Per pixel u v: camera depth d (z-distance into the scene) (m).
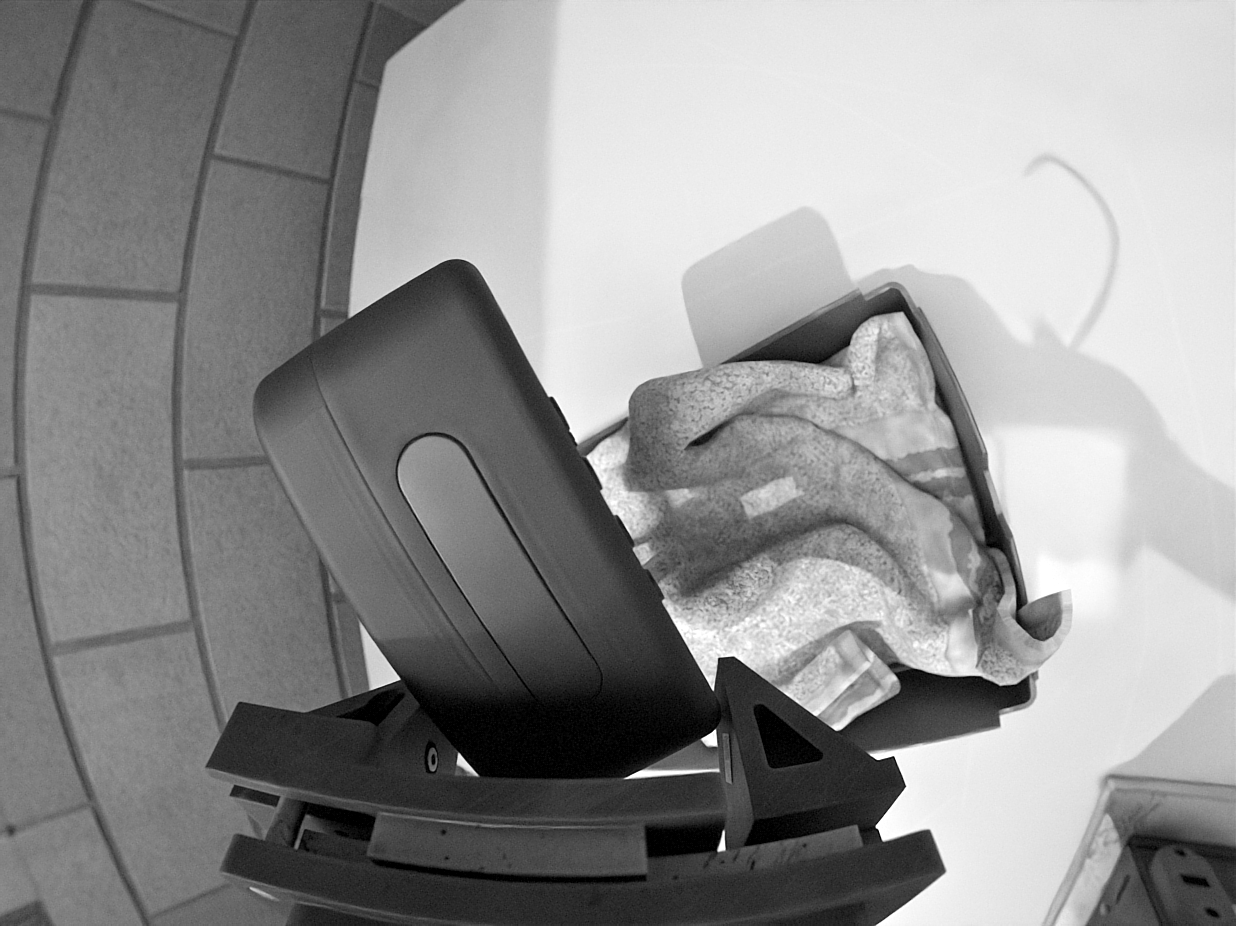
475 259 0.412
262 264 0.558
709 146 0.288
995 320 0.207
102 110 0.338
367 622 0.091
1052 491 0.195
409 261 0.469
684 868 0.060
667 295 0.313
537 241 0.371
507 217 0.389
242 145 0.499
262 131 0.518
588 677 0.098
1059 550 0.193
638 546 0.240
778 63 0.255
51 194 0.315
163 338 0.456
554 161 0.359
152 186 0.412
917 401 0.225
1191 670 0.146
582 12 0.337
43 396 0.339
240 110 0.483
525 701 0.097
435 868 0.056
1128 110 0.145
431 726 0.101
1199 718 0.140
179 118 0.418
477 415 0.090
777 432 0.239
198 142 0.447
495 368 0.090
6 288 0.293
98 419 0.395
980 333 0.213
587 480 0.097
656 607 0.100
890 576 0.190
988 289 0.208
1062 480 0.192
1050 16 0.157
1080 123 0.162
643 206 0.318
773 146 0.265
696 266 0.301
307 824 0.068
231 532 0.541
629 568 0.098
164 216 0.433
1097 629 0.179
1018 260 0.196
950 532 0.186
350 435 0.087
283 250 0.580
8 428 0.308
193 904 0.402
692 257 0.302
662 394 0.204
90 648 0.373
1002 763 0.204
